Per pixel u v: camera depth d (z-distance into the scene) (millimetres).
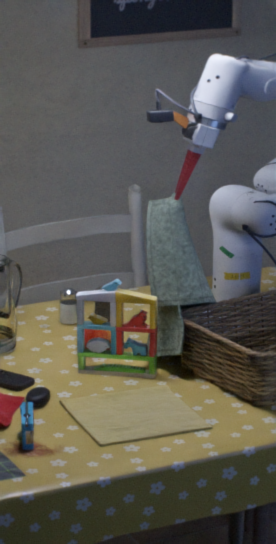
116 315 2810
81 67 3899
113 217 3549
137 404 2731
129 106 4006
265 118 4209
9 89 3834
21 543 2424
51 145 3948
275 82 2773
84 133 3978
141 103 4018
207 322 2920
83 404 2728
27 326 3110
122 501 2489
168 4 3925
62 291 3092
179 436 2612
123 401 2744
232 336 2955
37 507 2416
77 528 2460
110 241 4140
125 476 2474
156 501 2518
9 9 3748
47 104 3897
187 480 2531
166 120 2735
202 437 2609
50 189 3997
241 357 2711
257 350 2979
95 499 2459
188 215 4219
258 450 2578
